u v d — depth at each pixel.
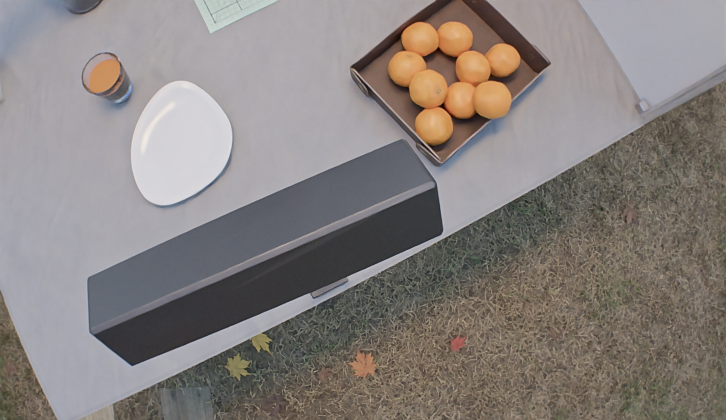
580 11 0.867
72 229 0.779
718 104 1.675
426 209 0.169
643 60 0.785
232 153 0.806
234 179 0.801
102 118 0.804
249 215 0.169
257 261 0.157
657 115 0.796
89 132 0.800
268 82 0.822
